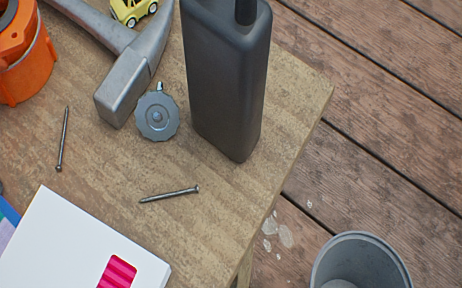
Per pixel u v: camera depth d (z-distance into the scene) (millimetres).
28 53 359
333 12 1438
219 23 258
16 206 349
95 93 354
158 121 353
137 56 365
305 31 1415
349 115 1300
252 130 326
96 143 366
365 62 1364
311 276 944
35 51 364
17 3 347
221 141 343
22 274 312
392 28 1406
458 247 1150
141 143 364
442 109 1295
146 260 312
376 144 1263
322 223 1190
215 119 326
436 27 1402
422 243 1158
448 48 1371
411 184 1219
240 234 333
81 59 397
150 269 310
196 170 354
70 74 391
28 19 343
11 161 363
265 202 342
